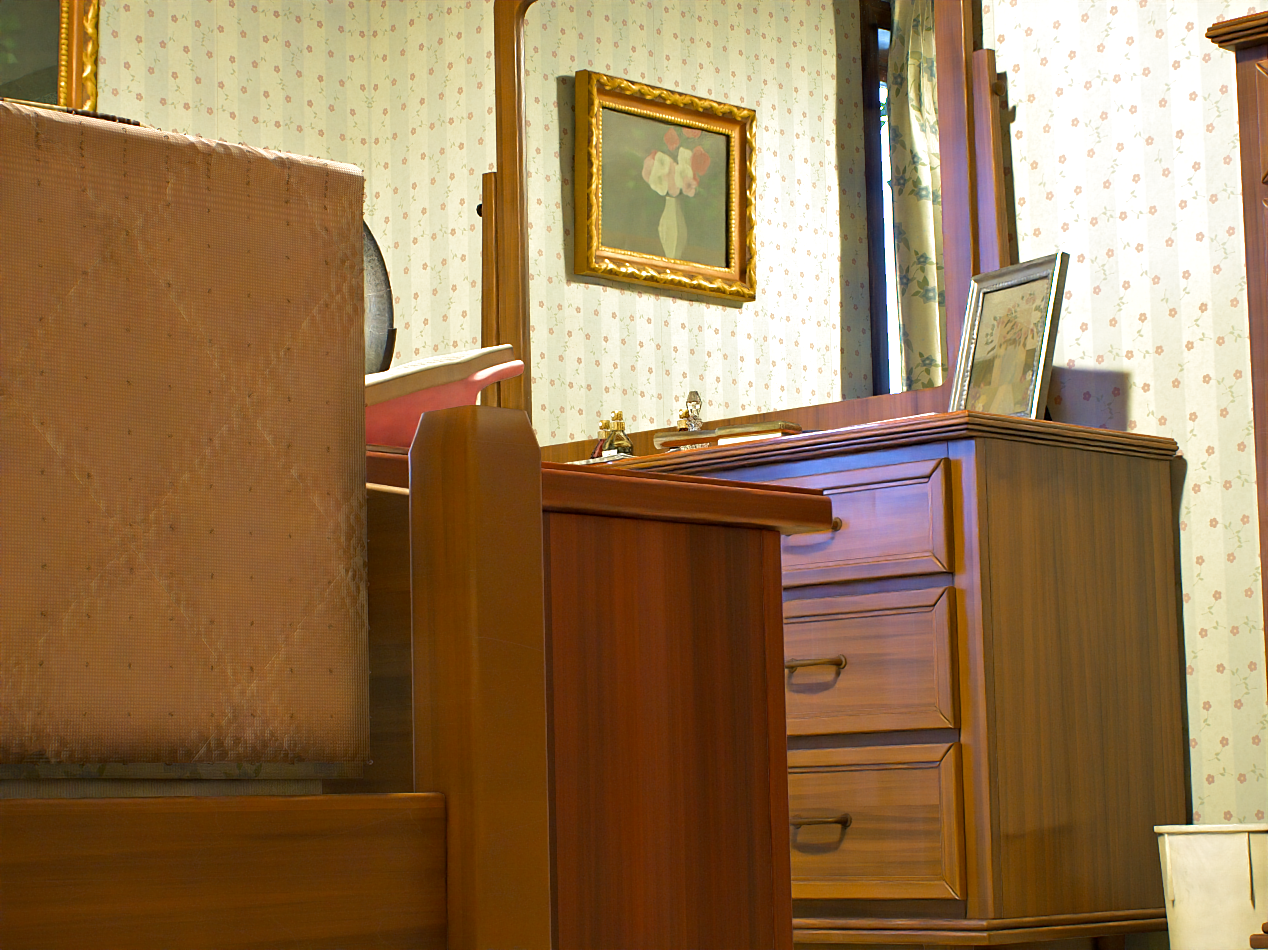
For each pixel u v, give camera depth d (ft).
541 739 4.710
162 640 4.391
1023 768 12.140
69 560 4.270
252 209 4.608
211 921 4.284
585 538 6.099
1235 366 13.058
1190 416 13.205
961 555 12.132
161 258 4.463
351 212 4.758
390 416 6.034
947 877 11.988
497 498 4.693
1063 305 13.737
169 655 4.399
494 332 16.141
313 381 4.664
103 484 4.330
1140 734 12.786
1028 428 12.304
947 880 11.987
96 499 4.317
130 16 16.123
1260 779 12.824
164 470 4.423
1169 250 13.345
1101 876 12.467
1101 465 12.775
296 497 4.616
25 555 4.216
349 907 4.477
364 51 17.367
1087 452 12.707
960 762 12.034
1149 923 12.585
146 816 4.218
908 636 12.241
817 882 12.472
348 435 4.706
